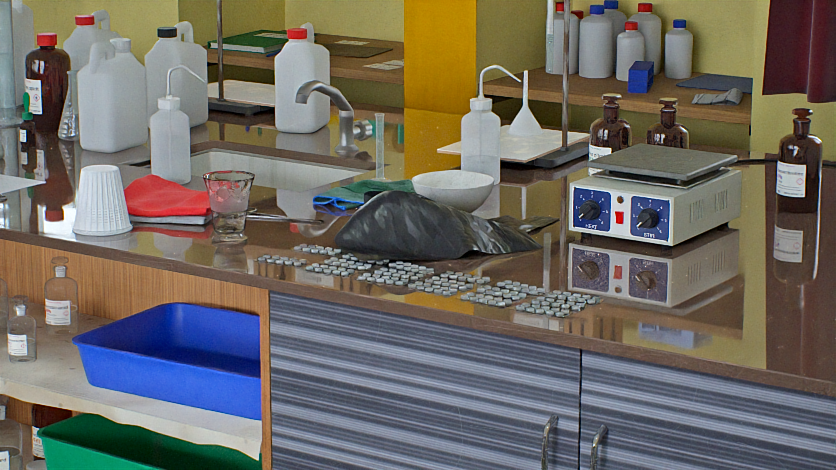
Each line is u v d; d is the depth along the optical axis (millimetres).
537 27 6265
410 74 6142
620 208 3541
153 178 3931
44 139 4450
